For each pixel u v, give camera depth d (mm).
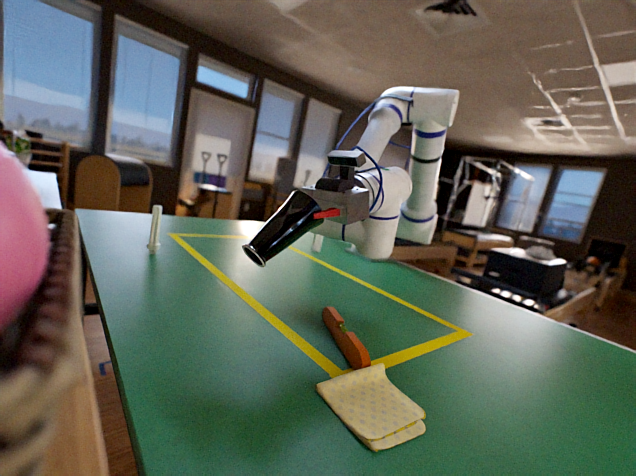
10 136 2265
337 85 5606
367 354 557
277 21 3693
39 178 1097
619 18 2576
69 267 206
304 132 6061
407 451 407
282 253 1329
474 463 409
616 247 5923
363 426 429
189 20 4134
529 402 574
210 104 4740
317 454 376
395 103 1046
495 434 471
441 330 831
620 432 543
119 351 492
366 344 675
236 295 799
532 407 561
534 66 3566
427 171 1209
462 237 5915
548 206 7745
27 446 115
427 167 1195
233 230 1606
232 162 5209
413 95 1043
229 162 5171
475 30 3092
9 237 149
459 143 8381
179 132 4586
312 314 775
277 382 493
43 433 121
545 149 7187
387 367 598
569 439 496
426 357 668
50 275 204
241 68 4925
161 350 516
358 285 1088
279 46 4399
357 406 467
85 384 220
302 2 3189
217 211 4548
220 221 1787
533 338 905
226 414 409
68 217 323
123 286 722
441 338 779
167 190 4697
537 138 6424
